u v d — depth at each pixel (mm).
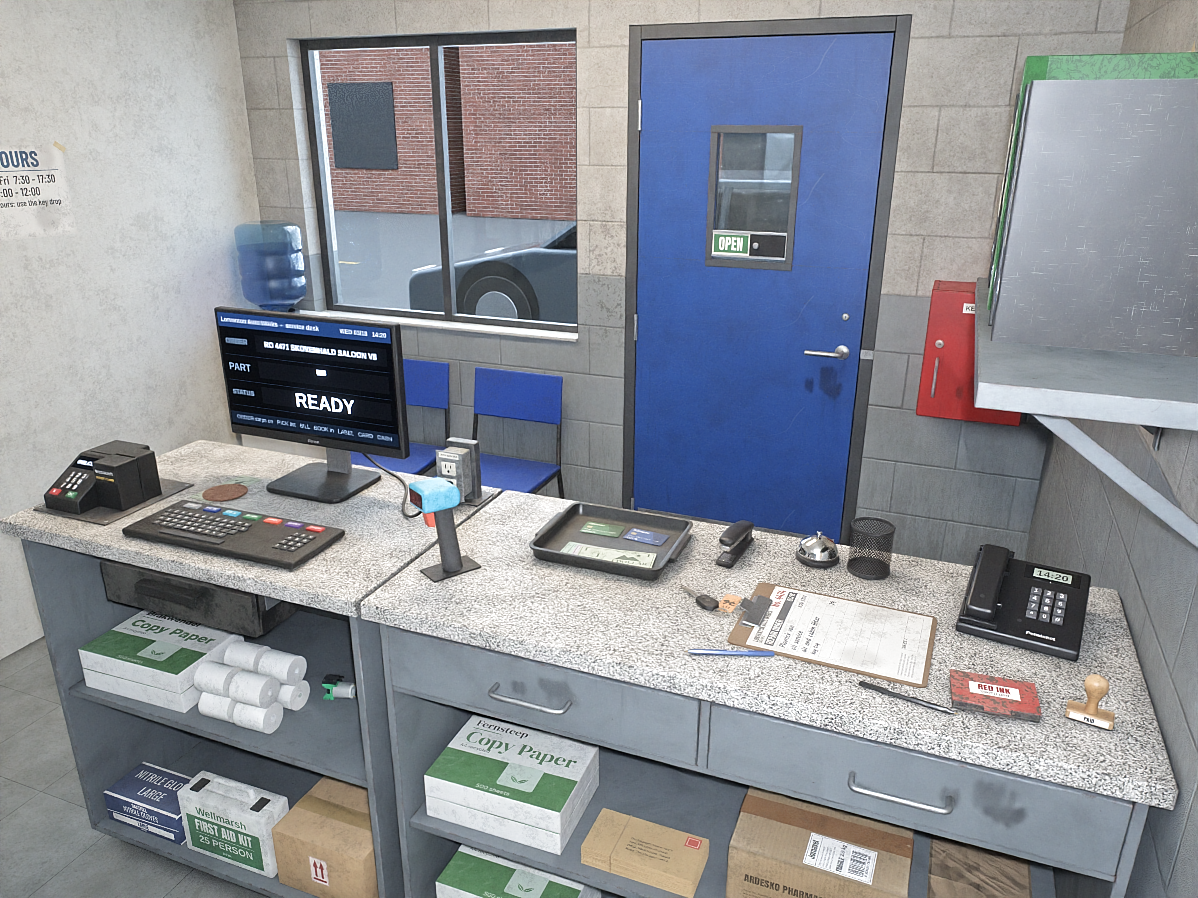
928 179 2916
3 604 3088
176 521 1881
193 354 3723
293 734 1959
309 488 2079
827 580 1694
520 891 1860
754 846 1549
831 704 1330
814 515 3440
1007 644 1486
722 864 1702
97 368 3309
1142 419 932
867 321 3133
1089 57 1217
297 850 2006
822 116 2975
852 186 3010
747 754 1420
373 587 1665
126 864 2246
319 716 2019
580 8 3158
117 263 3329
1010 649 1472
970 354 2832
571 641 1490
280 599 1684
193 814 2111
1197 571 1231
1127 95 1031
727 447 3486
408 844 1819
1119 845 1235
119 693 2088
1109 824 1231
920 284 3029
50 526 1908
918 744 1279
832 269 3121
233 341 2071
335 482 2115
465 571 1716
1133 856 1238
